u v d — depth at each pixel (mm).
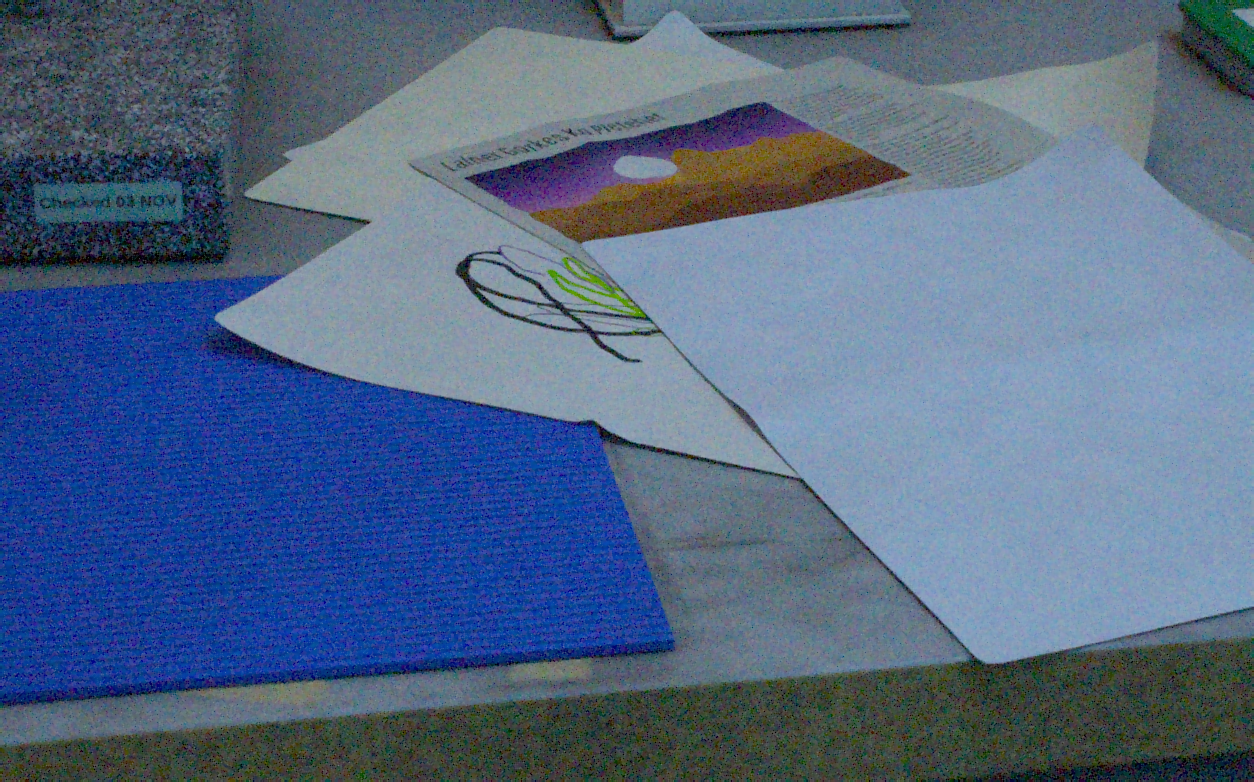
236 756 776
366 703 780
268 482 881
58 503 867
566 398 933
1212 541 865
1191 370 962
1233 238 1062
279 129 1148
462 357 958
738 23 1251
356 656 794
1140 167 1084
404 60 1220
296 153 1124
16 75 1076
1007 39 1257
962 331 983
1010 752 822
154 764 772
